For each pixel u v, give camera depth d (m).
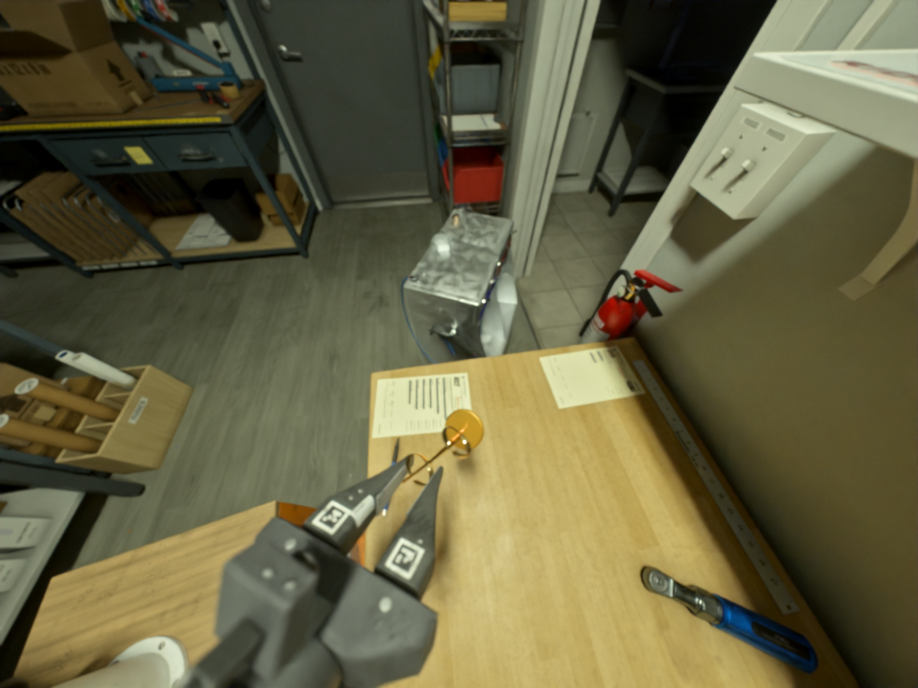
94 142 1.410
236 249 2.019
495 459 0.554
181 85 1.587
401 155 2.387
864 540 0.378
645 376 0.666
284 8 1.663
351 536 0.197
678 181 0.565
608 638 0.411
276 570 0.112
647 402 0.629
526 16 1.148
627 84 2.130
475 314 0.790
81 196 1.746
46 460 1.044
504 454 0.560
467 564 0.458
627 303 0.669
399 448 0.564
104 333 1.717
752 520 0.499
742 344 0.497
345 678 0.147
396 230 2.385
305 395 1.492
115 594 0.425
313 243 2.267
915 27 0.291
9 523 0.897
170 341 1.687
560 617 0.423
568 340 1.724
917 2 0.288
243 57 1.737
